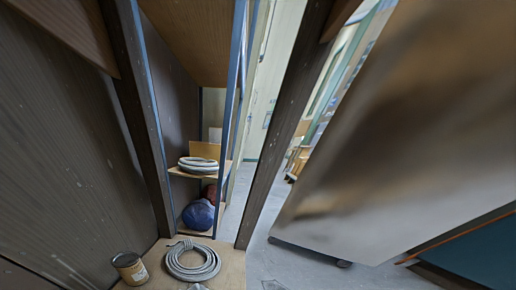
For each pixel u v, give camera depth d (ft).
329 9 1.179
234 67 1.768
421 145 2.121
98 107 1.538
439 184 2.180
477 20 1.840
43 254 1.216
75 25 1.196
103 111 1.583
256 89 15.743
